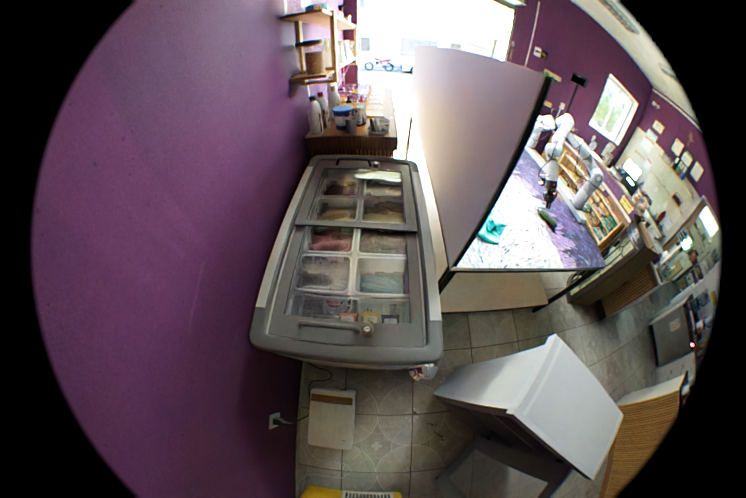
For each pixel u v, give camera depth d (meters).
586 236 0.907
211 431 0.317
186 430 0.232
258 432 0.552
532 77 0.233
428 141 1.123
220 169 0.471
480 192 0.532
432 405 1.119
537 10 0.756
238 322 0.590
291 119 0.892
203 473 0.193
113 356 0.122
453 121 0.699
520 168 1.266
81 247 0.087
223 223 0.520
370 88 1.746
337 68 0.863
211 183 0.443
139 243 0.227
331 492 0.644
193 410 0.288
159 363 0.237
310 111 0.972
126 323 0.176
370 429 1.025
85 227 0.094
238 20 0.279
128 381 0.136
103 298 0.130
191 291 0.385
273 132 0.745
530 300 1.317
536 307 1.439
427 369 1.045
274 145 0.778
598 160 1.343
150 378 0.197
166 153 0.265
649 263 0.747
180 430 0.213
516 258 0.800
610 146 1.863
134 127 0.158
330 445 0.772
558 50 1.103
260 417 0.603
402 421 1.059
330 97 1.069
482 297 1.346
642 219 0.875
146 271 0.246
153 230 0.264
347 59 1.251
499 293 1.360
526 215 0.965
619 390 0.796
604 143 1.910
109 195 0.141
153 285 0.263
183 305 0.351
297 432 0.935
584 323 1.357
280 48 0.578
